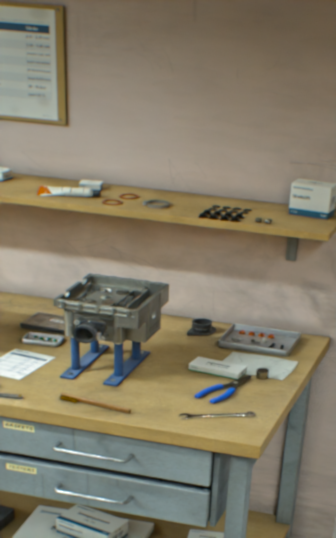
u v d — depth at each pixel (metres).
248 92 2.447
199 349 2.638
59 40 2.489
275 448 2.991
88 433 2.328
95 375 2.480
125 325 2.340
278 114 2.457
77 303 2.339
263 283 2.711
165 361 2.566
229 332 2.724
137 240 2.739
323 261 2.632
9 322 2.743
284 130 2.474
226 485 2.418
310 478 3.017
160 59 2.459
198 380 2.478
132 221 2.713
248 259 2.685
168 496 2.368
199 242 2.695
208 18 2.378
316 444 2.946
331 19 2.309
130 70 2.493
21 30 2.500
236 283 2.732
